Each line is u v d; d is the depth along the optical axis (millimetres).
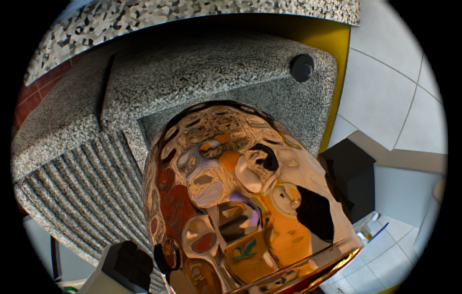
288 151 67
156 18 130
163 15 131
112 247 62
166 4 125
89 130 184
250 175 57
